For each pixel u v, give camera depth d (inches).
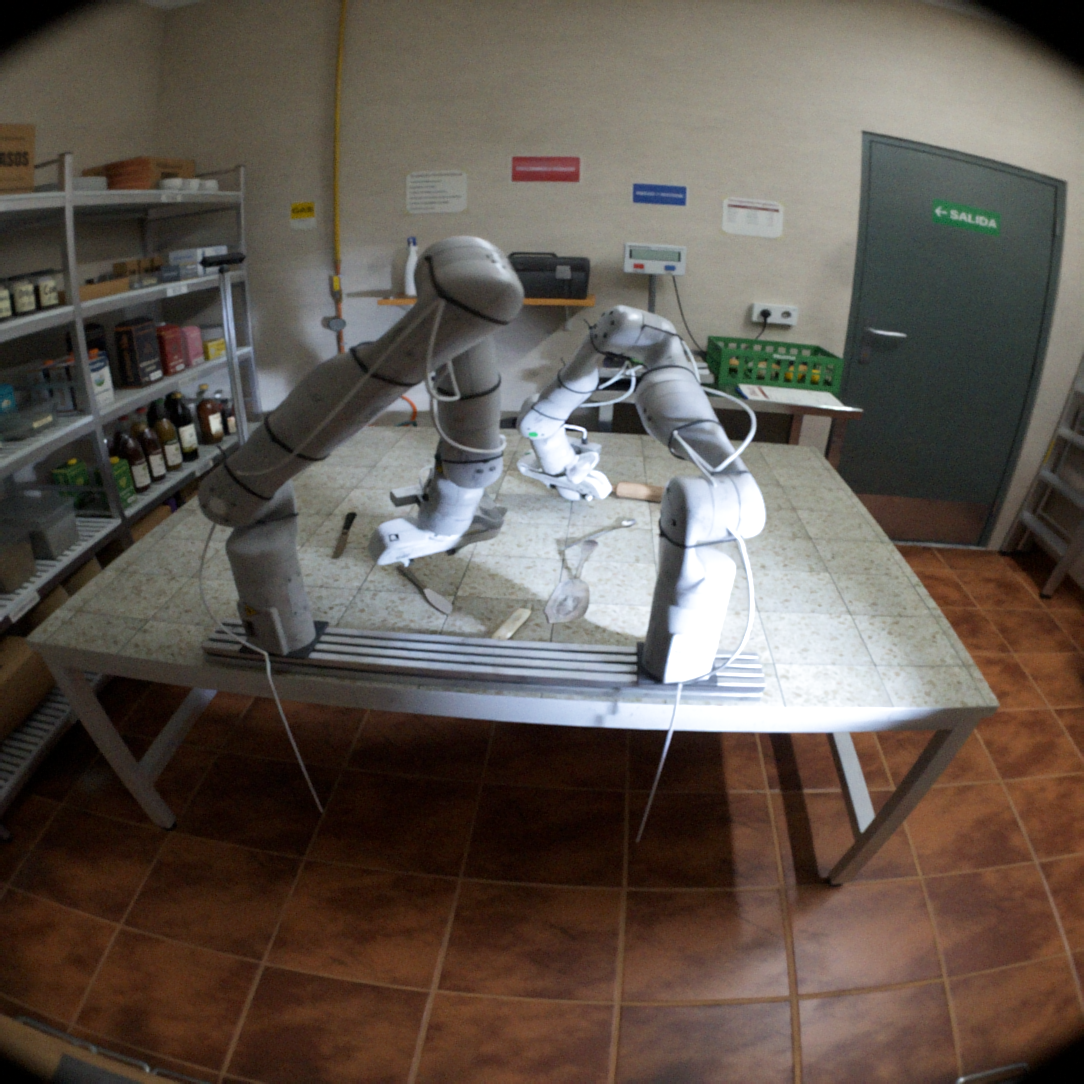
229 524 32.44
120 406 68.66
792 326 92.65
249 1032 35.65
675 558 31.86
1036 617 89.68
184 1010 36.52
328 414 27.13
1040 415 94.71
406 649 39.12
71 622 42.33
